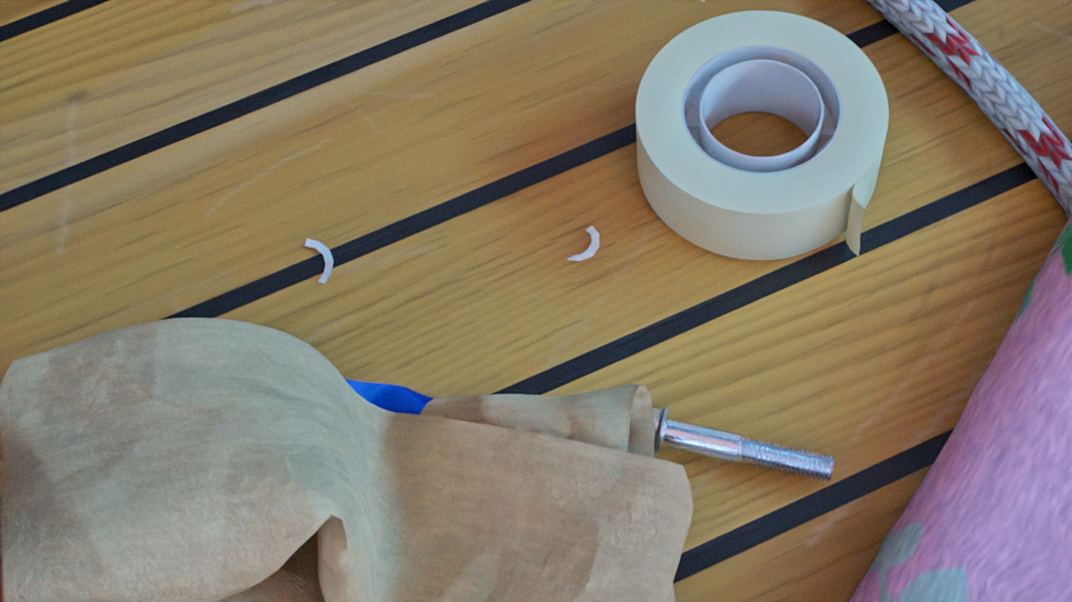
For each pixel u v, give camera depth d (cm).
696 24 39.7
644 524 30.6
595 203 37.4
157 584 27.6
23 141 39.5
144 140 39.2
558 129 38.5
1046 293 33.1
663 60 36.8
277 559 28.2
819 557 32.8
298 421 30.0
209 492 28.1
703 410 34.6
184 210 38.1
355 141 38.7
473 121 38.8
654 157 35.5
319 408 30.8
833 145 35.3
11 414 30.2
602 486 31.1
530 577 30.9
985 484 31.3
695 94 37.1
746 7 39.9
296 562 32.6
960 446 32.0
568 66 39.4
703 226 35.7
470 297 36.4
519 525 31.5
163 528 27.6
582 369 35.3
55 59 40.7
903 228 36.4
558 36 39.8
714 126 38.2
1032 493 31.2
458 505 32.4
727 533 33.2
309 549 32.9
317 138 38.9
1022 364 32.4
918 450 33.8
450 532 32.3
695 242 36.4
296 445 29.2
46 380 30.6
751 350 35.2
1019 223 36.3
